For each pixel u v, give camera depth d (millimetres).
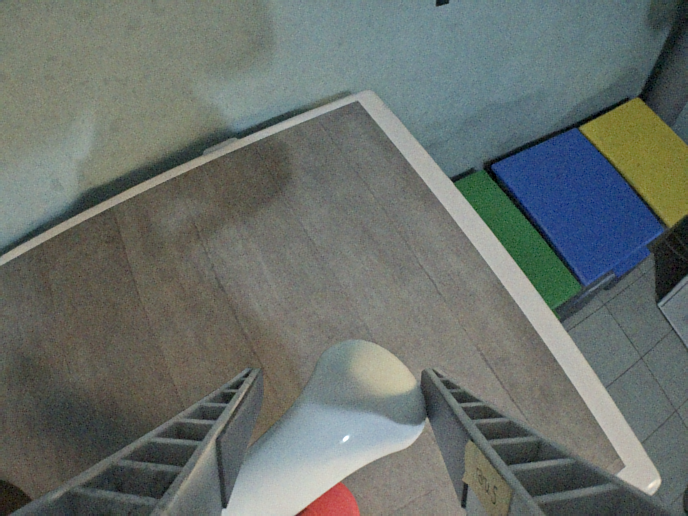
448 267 482
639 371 1250
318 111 594
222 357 444
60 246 510
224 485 92
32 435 403
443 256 489
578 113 1193
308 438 122
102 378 434
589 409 404
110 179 655
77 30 461
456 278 476
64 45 466
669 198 1030
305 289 476
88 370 438
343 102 600
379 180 537
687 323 1226
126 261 497
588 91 1127
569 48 939
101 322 463
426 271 481
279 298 472
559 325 451
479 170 1078
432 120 921
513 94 980
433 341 446
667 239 1464
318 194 530
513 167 1079
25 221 621
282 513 117
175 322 462
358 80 747
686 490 1057
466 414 104
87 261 499
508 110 1020
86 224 523
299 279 481
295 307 467
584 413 403
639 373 1247
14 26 414
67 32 456
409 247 495
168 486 74
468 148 1065
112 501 62
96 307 471
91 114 558
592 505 62
